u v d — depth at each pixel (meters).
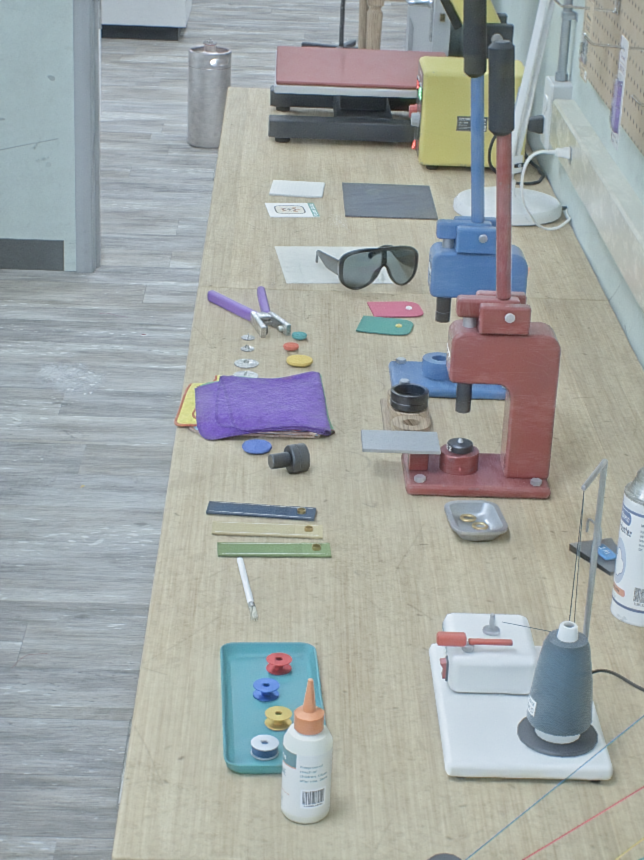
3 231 5.642
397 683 1.765
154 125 7.545
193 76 7.131
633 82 2.618
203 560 1.991
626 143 2.811
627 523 1.865
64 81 5.464
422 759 1.643
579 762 1.613
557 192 3.482
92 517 4.060
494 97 2.026
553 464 2.276
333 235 3.164
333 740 1.666
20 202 5.607
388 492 2.178
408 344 2.663
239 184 3.451
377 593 1.937
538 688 1.618
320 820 1.549
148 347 5.087
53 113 5.501
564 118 3.191
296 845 1.515
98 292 5.513
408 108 4.030
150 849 1.501
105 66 8.608
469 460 2.187
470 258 2.417
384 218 3.276
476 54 2.324
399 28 9.861
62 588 3.743
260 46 9.225
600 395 2.504
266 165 3.592
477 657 1.698
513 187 3.324
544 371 2.138
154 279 5.652
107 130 7.430
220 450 2.273
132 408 4.665
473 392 2.463
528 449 2.177
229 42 9.289
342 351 2.624
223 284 2.887
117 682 3.407
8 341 5.084
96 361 4.968
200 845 1.509
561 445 2.334
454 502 2.116
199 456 2.253
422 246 3.125
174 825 1.534
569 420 2.415
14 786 3.078
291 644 1.802
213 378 2.503
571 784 1.616
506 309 2.103
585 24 2.782
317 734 1.520
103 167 6.882
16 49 5.424
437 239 3.168
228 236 3.132
